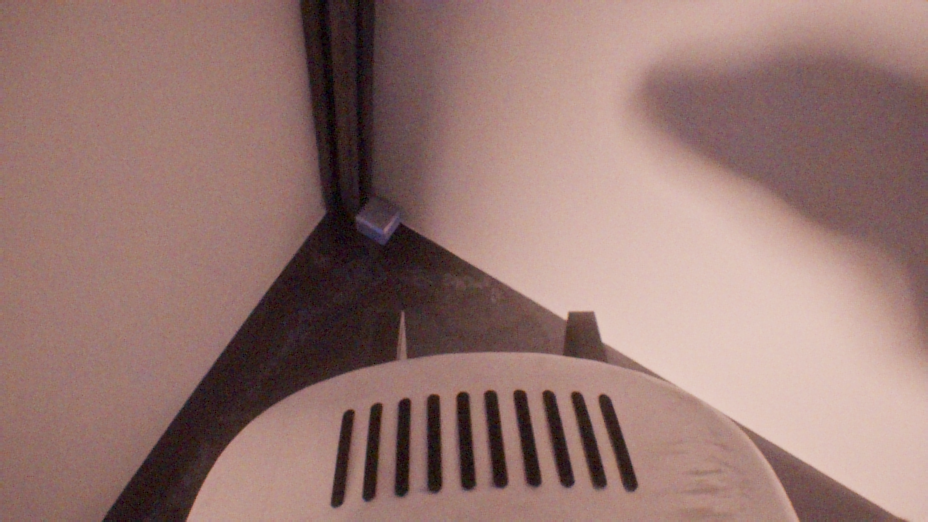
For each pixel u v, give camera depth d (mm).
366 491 58
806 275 239
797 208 214
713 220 243
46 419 219
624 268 305
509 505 55
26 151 149
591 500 56
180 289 268
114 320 231
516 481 57
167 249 241
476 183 313
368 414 67
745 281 263
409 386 70
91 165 175
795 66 170
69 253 186
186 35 183
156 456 330
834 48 159
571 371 72
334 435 66
